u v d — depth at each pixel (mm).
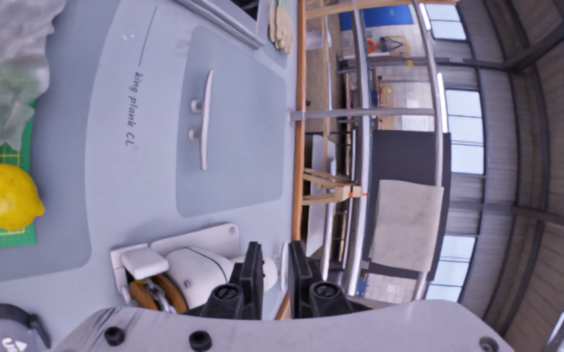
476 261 3268
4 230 99
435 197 483
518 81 2375
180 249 344
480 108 3126
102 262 241
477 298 3109
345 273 2776
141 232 309
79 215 213
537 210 2066
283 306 772
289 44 657
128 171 286
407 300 4002
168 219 359
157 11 271
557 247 1322
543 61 1372
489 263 3045
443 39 3319
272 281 461
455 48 3258
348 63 4637
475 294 3166
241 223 551
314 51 3026
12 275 98
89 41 184
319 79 3242
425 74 3674
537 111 2033
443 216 1696
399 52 3612
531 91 2087
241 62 499
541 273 1623
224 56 444
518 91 2442
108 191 256
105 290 238
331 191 2191
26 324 89
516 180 2701
